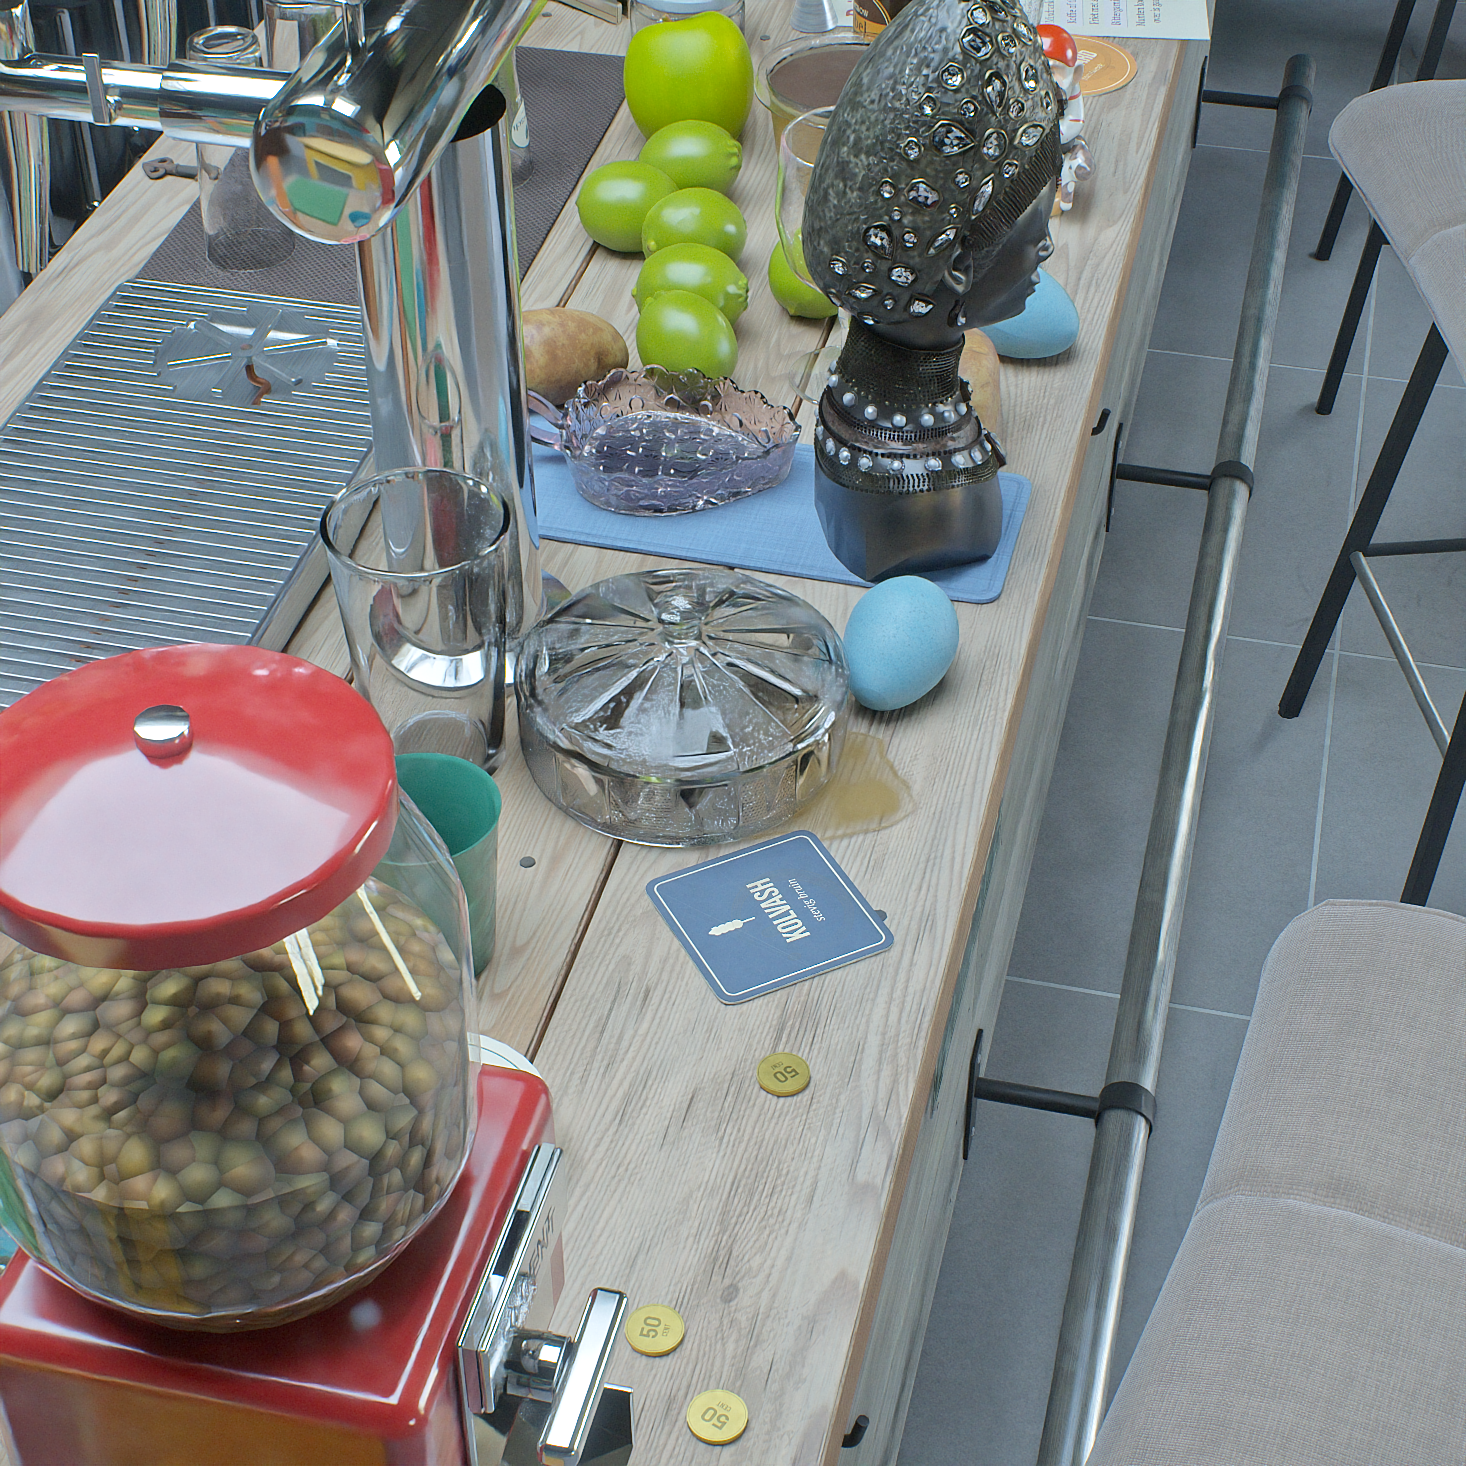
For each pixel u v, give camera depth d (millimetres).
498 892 1267
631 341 1658
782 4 2045
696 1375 1049
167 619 1380
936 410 1421
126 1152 732
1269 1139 1454
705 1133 1147
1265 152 3871
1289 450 3261
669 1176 1129
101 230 1770
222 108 1145
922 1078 1186
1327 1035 1501
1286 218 3277
